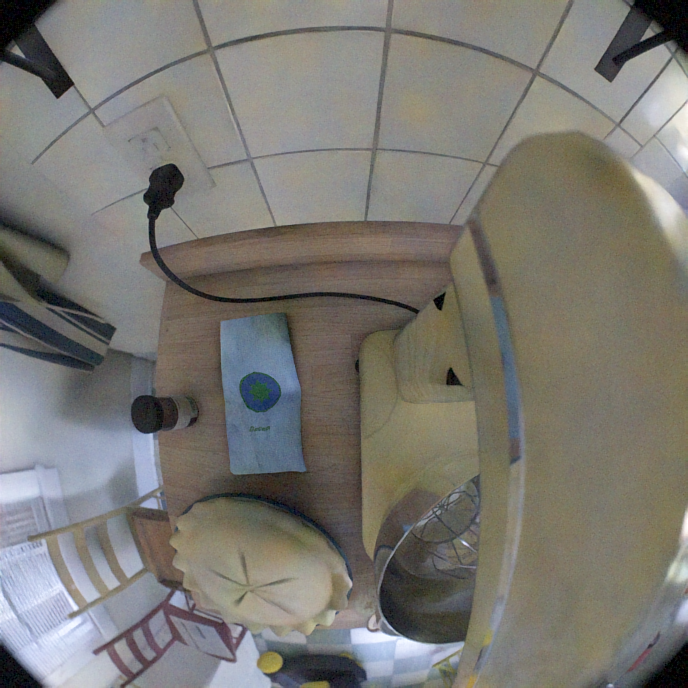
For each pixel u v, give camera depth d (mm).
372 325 344
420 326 179
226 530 236
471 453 183
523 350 61
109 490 758
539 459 52
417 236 294
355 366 328
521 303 60
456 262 96
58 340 371
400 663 861
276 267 360
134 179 158
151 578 776
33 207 115
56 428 544
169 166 149
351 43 81
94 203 162
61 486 489
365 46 83
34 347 325
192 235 275
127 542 740
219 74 91
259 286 354
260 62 89
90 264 276
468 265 87
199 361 336
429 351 165
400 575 205
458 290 98
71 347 419
